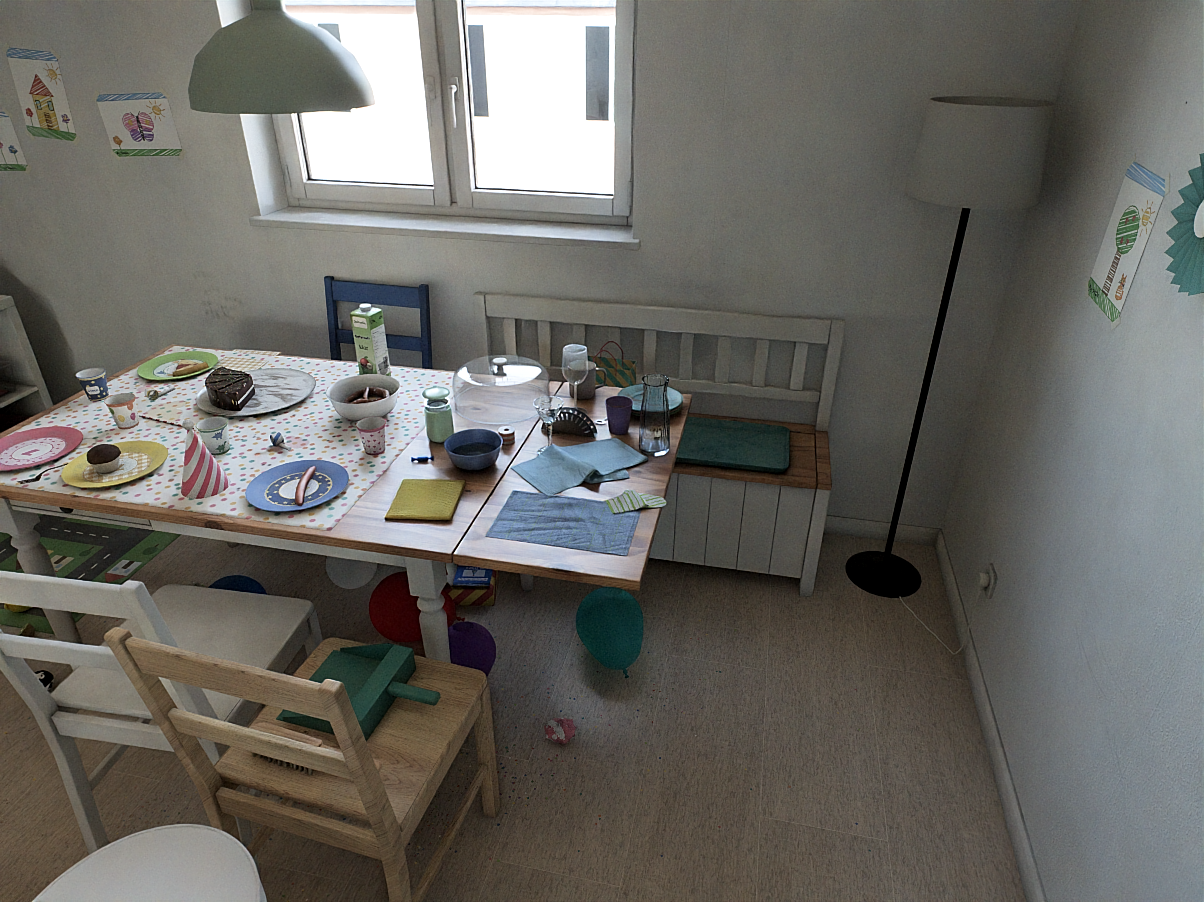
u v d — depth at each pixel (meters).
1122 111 1.731
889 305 2.535
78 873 1.188
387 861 1.393
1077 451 1.768
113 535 2.927
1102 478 1.629
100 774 1.793
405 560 1.745
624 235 2.650
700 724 2.169
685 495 2.566
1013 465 2.184
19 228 3.117
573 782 2.001
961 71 2.184
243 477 1.875
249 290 3.027
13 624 2.497
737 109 2.353
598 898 1.738
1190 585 1.272
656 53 2.326
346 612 2.565
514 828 1.887
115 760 1.837
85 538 2.909
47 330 3.339
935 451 2.743
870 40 2.195
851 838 1.870
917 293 2.498
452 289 2.840
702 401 2.843
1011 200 1.971
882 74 2.229
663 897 1.741
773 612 2.581
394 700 1.647
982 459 2.479
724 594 2.660
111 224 3.017
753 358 2.722
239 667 1.170
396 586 2.352
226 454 1.972
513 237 2.655
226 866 1.198
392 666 1.651
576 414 2.044
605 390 2.330
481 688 1.684
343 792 1.453
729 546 2.626
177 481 1.856
